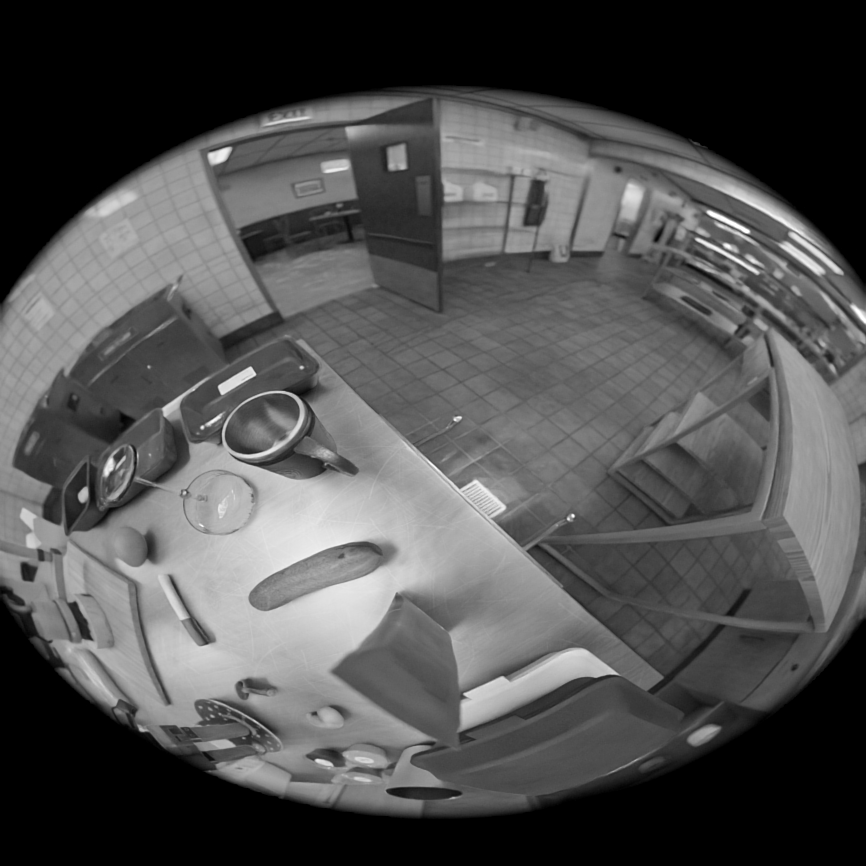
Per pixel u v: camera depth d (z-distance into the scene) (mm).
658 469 925
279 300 2072
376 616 229
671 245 3234
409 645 110
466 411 1353
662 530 366
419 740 130
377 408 1369
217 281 1140
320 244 3286
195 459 316
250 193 1713
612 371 1509
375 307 1859
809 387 257
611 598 868
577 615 222
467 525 277
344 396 359
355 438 327
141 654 130
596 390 1427
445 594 242
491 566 255
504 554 261
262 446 279
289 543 265
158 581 223
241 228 2472
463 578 250
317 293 2071
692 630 734
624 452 1235
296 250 3227
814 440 185
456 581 248
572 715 79
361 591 242
